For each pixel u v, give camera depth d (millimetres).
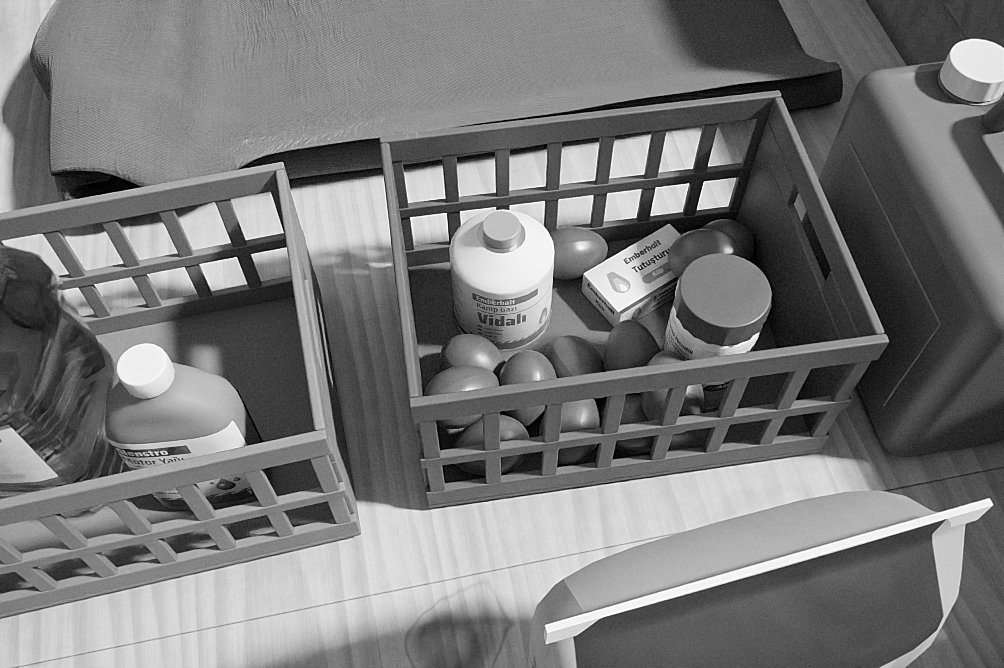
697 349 882
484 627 886
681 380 794
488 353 964
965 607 892
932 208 818
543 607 550
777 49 1277
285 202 880
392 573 915
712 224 1051
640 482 963
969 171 829
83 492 729
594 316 1053
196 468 740
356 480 967
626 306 1016
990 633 879
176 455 829
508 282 934
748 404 992
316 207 1161
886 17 1331
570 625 490
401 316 811
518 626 886
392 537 934
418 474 970
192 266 990
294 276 834
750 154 1018
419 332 1044
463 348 961
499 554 924
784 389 845
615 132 957
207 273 1109
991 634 879
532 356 940
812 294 916
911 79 891
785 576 523
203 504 795
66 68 1109
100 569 852
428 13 1335
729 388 826
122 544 819
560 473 921
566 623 490
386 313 1077
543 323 1025
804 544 546
